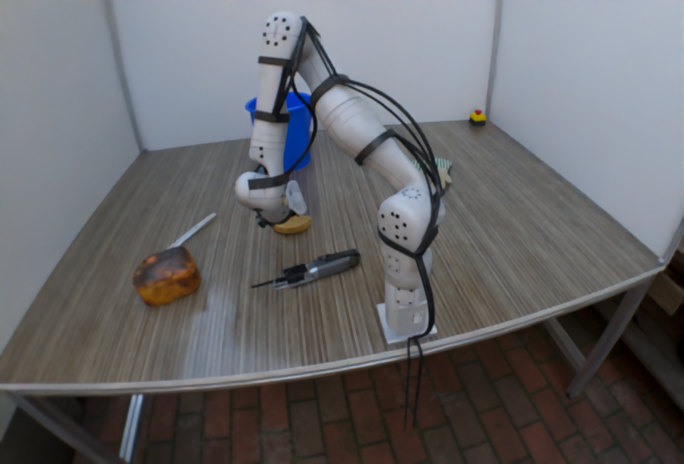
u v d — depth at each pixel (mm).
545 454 1157
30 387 484
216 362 637
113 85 1239
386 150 622
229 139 1636
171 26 1292
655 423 1208
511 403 1373
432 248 1009
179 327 698
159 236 974
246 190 653
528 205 1224
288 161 1347
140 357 610
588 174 1275
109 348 610
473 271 930
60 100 872
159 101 1430
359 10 1523
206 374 609
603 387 1406
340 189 1272
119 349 615
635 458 1086
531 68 1533
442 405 1372
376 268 928
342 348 705
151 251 910
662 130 923
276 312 775
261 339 704
